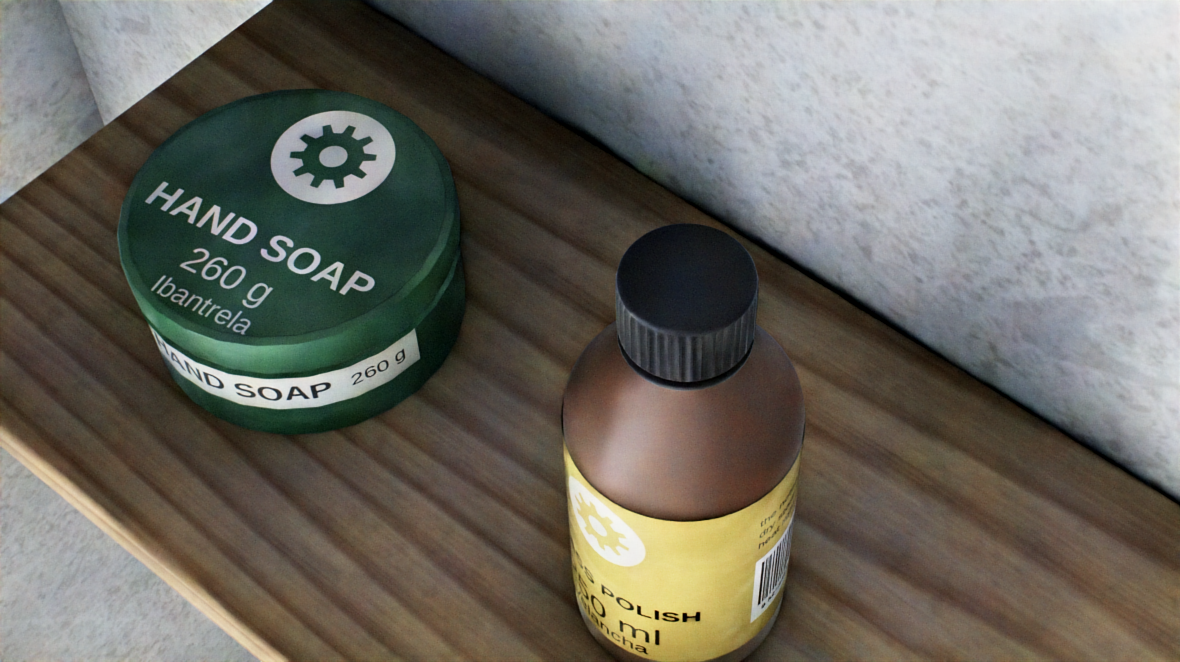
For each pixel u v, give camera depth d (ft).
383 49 2.103
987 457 1.775
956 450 1.779
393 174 1.773
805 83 1.714
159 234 1.723
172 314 1.668
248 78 2.072
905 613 1.670
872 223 1.791
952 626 1.663
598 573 1.513
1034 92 1.519
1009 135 1.574
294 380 1.700
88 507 1.744
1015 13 1.473
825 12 1.627
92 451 1.765
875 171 1.733
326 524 1.719
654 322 1.271
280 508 1.729
